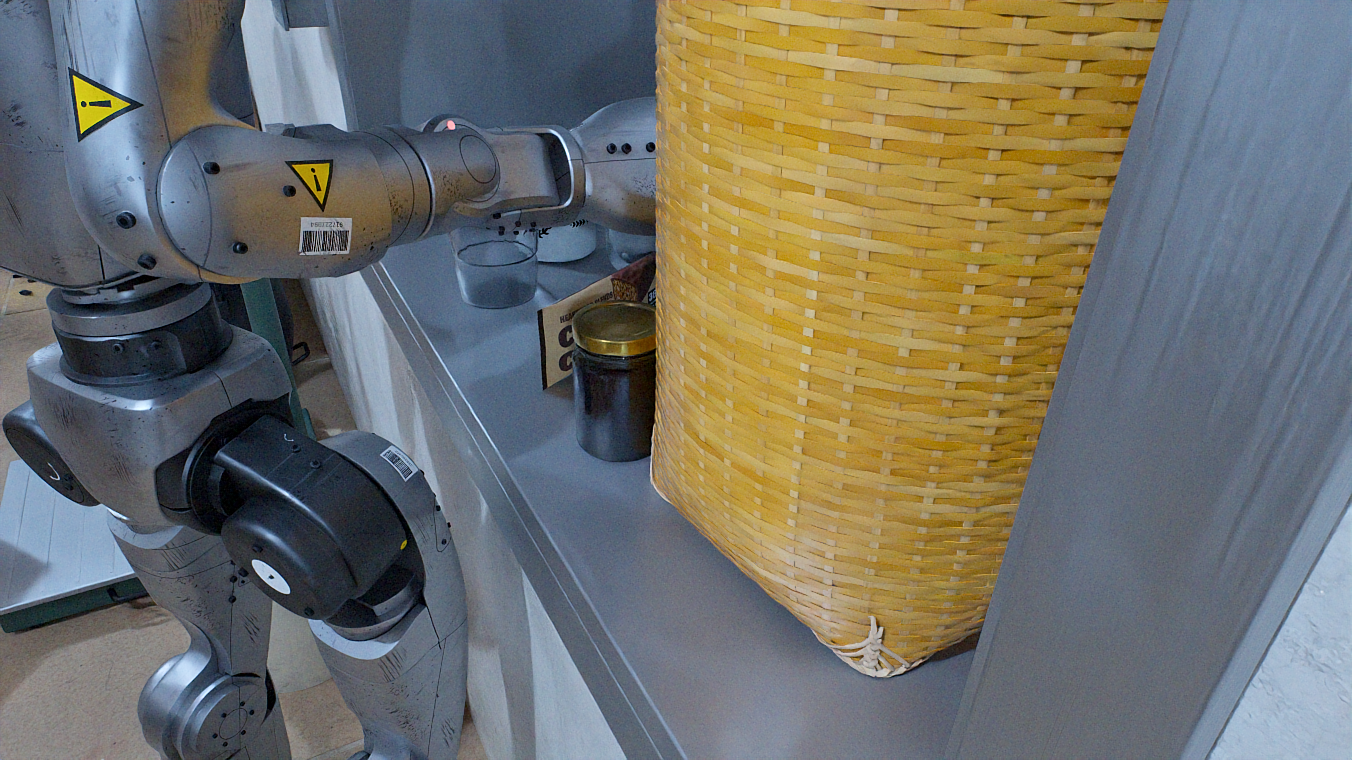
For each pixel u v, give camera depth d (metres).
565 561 0.442
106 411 0.492
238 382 0.527
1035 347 0.297
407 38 0.805
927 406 0.312
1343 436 0.118
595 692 0.444
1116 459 0.150
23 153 0.389
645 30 0.913
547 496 0.487
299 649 1.193
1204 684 0.145
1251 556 0.133
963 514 0.336
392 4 0.785
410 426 1.063
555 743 0.719
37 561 1.351
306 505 0.509
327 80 1.003
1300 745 0.147
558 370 0.587
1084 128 0.256
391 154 0.408
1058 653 0.173
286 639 1.172
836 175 0.282
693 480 0.401
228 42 0.337
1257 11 0.114
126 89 0.310
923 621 0.366
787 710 0.365
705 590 0.426
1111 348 0.146
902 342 0.300
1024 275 0.281
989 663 0.192
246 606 0.770
